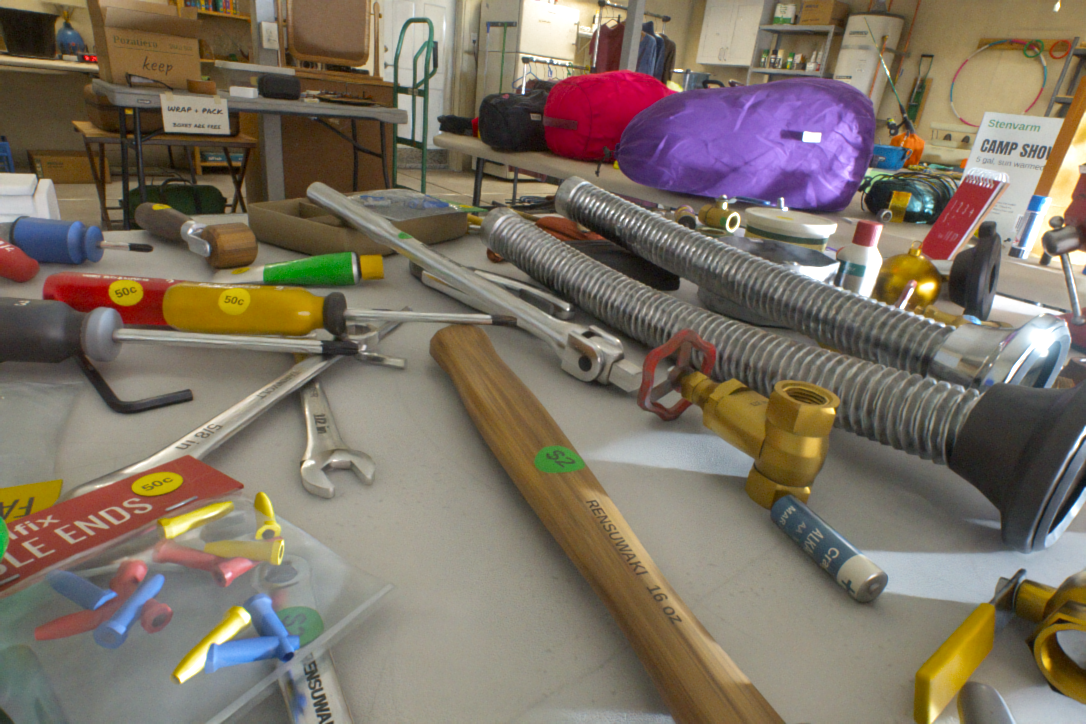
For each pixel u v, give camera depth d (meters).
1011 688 0.203
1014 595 0.227
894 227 1.151
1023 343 0.307
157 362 0.348
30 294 0.418
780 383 0.278
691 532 0.260
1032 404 0.256
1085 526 0.296
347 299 0.476
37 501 0.229
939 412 0.286
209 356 0.362
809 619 0.222
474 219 0.745
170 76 2.621
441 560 0.229
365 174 3.796
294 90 2.808
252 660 0.163
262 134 3.276
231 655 0.160
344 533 0.237
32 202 0.764
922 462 0.337
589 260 0.493
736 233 0.917
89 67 3.994
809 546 0.247
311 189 0.567
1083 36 5.371
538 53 6.101
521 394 0.302
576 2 7.024
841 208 1.211
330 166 3.647
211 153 5.138
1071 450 0.231
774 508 0.265
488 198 5.443
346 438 0.297
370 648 0.191
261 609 0.173
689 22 8.218
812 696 0.192
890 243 1.046
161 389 0.321
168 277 0.478
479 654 0.193
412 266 0.542
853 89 1.159
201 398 0.317
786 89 1.160
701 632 0.182
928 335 0.362
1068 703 0.200
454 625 0.202
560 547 0.242
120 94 2.342
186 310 0.351
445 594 0.214
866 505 0.293
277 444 0.286
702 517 0.270
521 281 0.520
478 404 0.302
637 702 0.184
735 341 0.378
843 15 6.634
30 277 0.438
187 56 2.635
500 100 1.722
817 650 0.209
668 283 0.588
